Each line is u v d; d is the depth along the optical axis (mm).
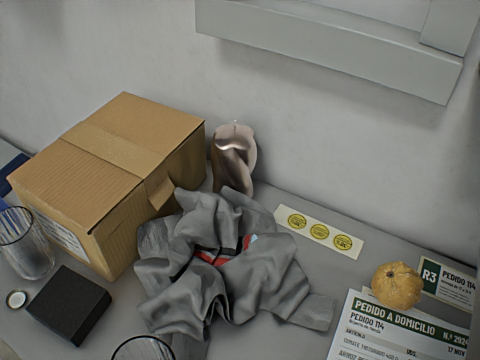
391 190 523
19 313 439
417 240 555
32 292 464
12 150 1124
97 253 432
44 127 988
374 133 479
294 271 484
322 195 603
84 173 465
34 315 410
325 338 437
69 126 902
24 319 434
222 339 435
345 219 580
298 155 575
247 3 395
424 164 467
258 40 414
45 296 430
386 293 430
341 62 379
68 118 879
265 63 498
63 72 763
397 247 541
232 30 422
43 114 941
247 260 476
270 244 468
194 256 493
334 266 516
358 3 382
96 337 427
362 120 477
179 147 516
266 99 537
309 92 492
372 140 488
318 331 444
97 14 597
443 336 431
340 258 526
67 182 452
